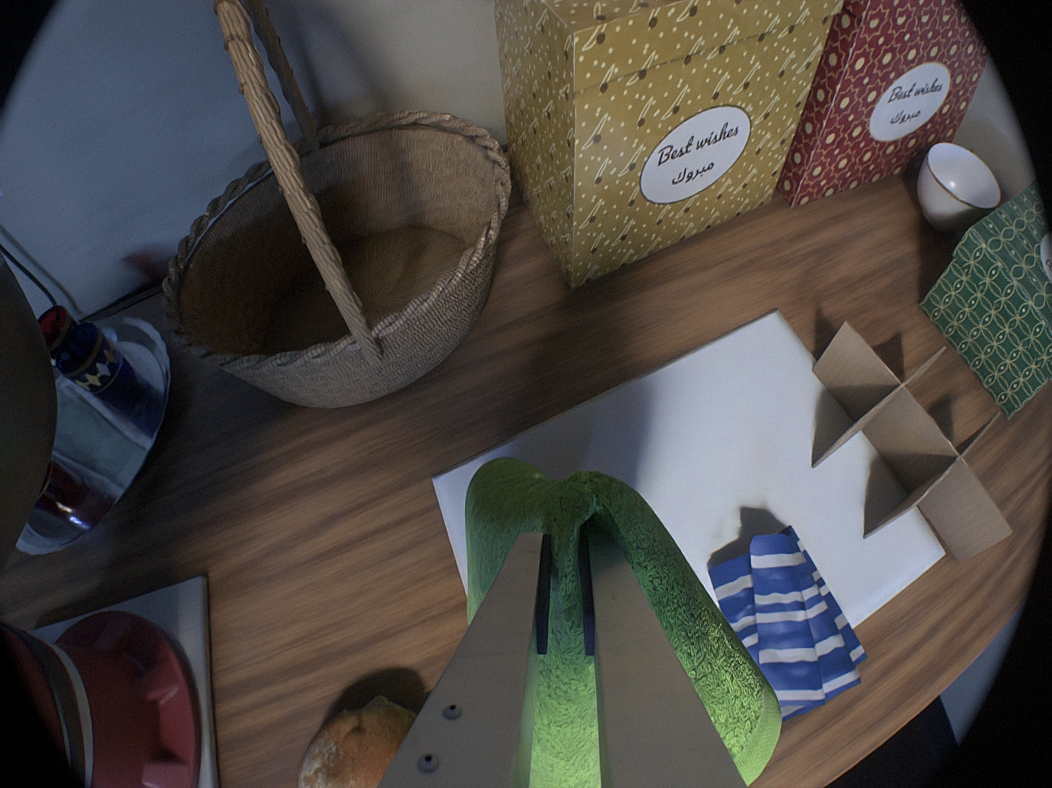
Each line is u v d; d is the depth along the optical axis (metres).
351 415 0.477
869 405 0.395
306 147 0.501
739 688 0.123
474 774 0.055
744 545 0.383
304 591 0.402
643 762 0.055
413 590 0.395
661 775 0.053
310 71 0.511
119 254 0.566
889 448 0.390
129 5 0.392
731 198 0.518
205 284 0.462
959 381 0.425
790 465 0.409
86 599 0.411
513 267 0.544
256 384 0.424
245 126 0.525
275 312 0.538
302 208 0.286
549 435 0.445
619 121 0.386
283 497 0.443
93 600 0.411
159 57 0.438
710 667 0.121
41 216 0.487
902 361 0.442
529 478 0.231
